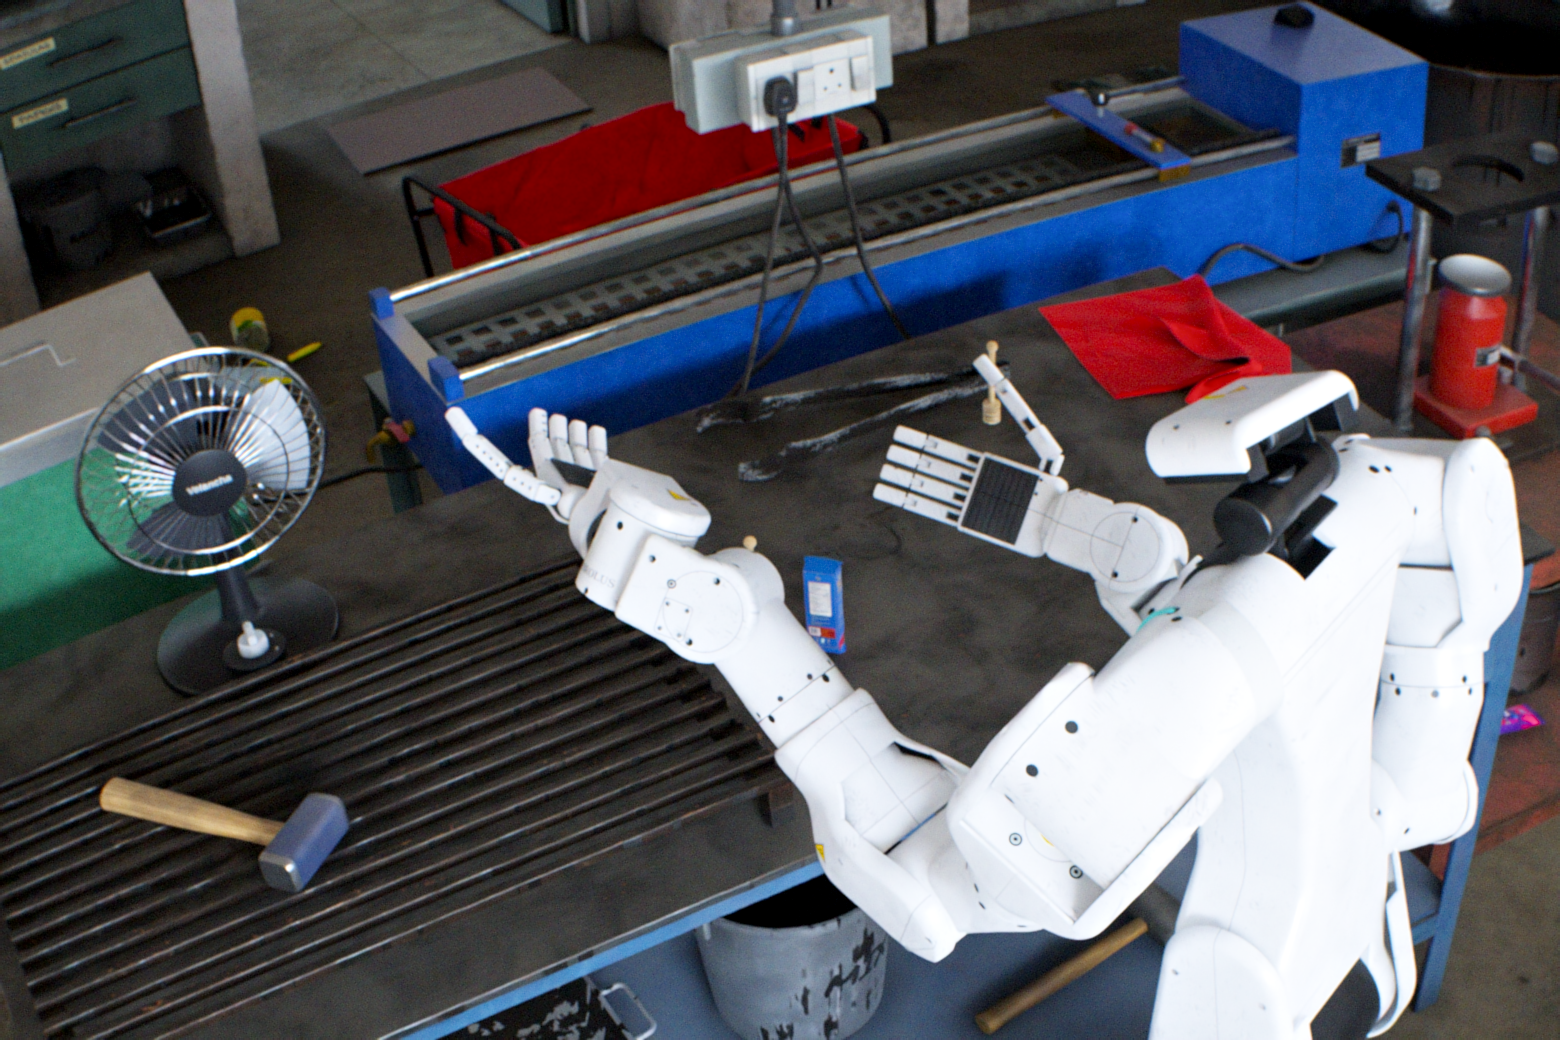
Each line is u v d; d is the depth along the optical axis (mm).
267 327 4313
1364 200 3012
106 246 4525
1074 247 2813
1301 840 1536
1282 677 1391
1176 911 2584
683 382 2655
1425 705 1622
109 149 4755
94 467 2361
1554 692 3055
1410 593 1601
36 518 2363
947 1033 2546
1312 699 1444
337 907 1843
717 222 2820
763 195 2845
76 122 4077
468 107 5058
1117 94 3001
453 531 2330
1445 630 1599
